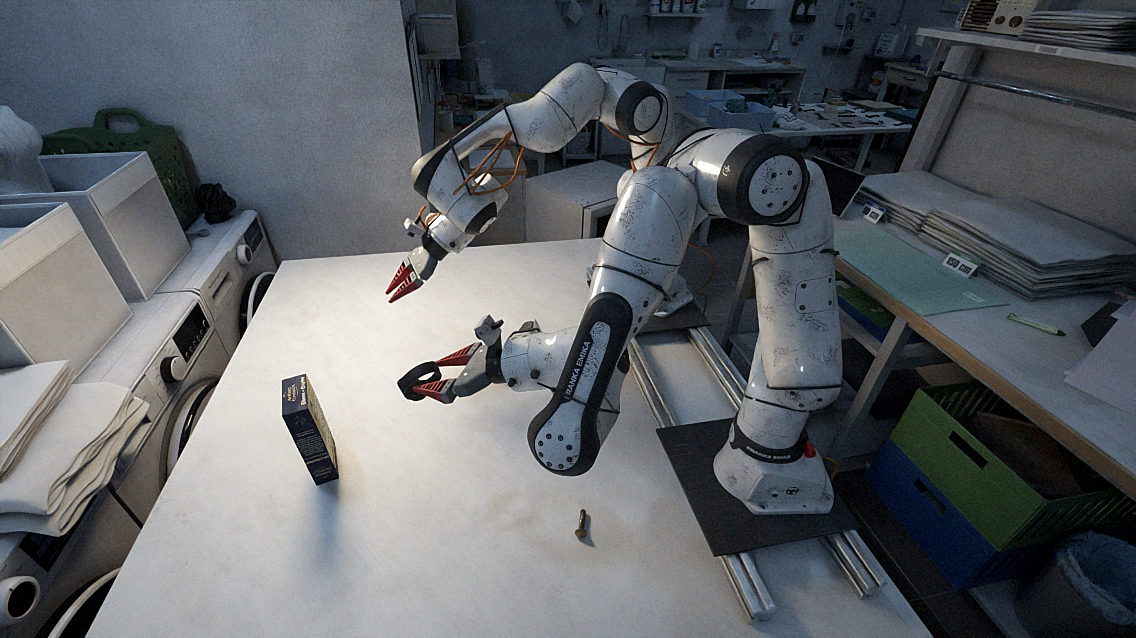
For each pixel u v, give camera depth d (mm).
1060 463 1395
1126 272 1412
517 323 1476
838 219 1852
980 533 1343
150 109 1713
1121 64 1240
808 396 702
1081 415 1047
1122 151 1482
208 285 1534
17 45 1549
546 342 724
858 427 1668
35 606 836
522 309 1537
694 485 972
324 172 1944
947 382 2112
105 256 1319
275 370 1286
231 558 881
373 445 1094
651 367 1326
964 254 1518
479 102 3815
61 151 1644
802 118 3520
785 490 922
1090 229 1485
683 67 4642
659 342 1416
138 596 826
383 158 1957
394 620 804
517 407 1196
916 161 2088
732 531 894
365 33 1709
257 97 1755
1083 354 1217
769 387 738
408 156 1971
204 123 1769
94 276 1230
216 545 900
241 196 1934
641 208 602
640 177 609
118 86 1659
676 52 5122
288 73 1732
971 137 1913
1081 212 1595
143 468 1165
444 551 900
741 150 557
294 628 791
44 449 910
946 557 1450
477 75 3920
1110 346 1050
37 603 867
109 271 1343
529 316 1507
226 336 1617
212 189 1779
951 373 2090
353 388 1238
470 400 1212
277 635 783
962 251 1563
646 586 857
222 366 1568
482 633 791
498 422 1156
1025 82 1715
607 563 888
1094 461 977
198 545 900
